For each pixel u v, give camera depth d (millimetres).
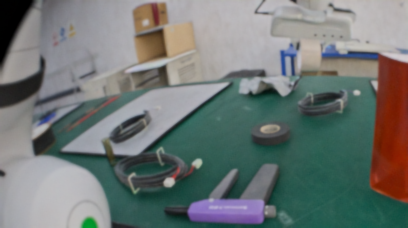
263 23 2712
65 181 144
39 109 4028
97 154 608
